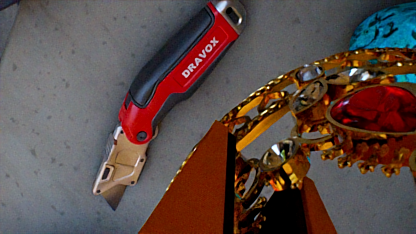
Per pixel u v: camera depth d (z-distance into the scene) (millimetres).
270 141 367
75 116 364
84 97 361
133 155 359
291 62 351
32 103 362
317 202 79
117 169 361
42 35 350
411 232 383
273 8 342
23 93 361
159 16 345
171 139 368
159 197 380
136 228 387
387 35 294
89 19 346
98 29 348
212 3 323
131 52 352
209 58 331
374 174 372
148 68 332
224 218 64
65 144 370
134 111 334
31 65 355
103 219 385
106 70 355
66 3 344
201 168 69
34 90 360
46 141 370
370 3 340
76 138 369
